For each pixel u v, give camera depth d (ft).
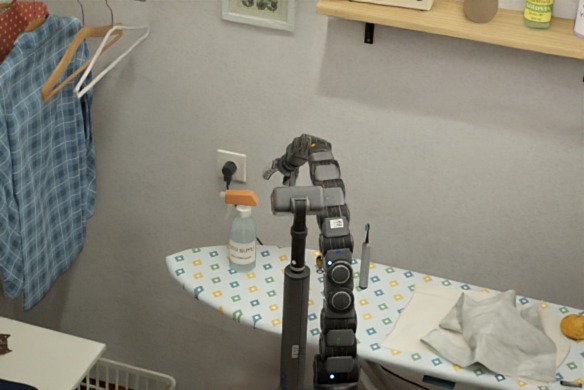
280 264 10.090
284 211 7.629
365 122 10.249
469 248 10.514
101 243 11.924
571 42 8.833
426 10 9.240
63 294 12.442
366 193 10.594
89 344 9.942
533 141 9.809
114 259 11.970
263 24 10.058
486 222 10.328
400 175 10.388
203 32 10.353
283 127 10.550
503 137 9.882
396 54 9.841
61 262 10.996
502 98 9.715
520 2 9.273
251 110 10.575
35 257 10.399
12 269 10.126
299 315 7.911
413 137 10.164
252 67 10.359
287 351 8.077
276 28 10.036
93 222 11.825
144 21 10.499
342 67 10.066
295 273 7.780
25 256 10.189
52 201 10.699
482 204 10.255
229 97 10.586
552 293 10.453
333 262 8.114
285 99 10.404
